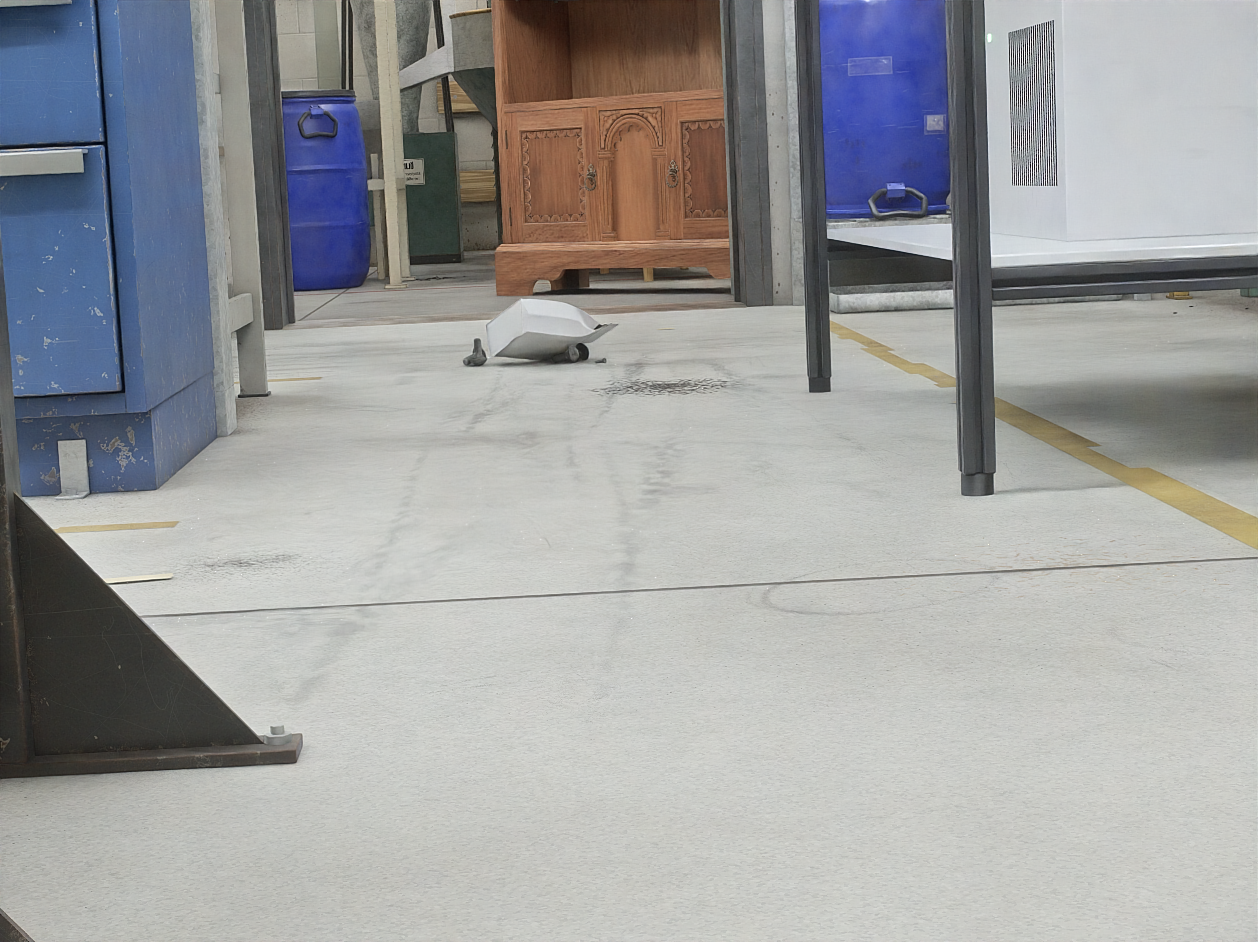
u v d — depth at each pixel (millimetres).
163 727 1321
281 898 1061
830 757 1268
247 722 1414
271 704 1461
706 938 979
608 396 3373
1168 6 2400
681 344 4311
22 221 2440
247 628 1717
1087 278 2202
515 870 1087
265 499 2425
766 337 4390
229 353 3124
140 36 2570
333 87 10380
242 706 1459
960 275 2187
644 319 5087
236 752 1307
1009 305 4993
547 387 3560
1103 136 2413
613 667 1524
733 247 5481
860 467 2464
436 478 2533
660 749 1303
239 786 1263
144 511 2376
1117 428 2706
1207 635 1539
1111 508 2103
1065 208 2425
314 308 6176
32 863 1134
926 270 5382
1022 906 1001
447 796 1224
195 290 2902
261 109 5260
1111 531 1977
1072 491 2220
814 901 1022
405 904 1044
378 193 7753
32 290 2449
